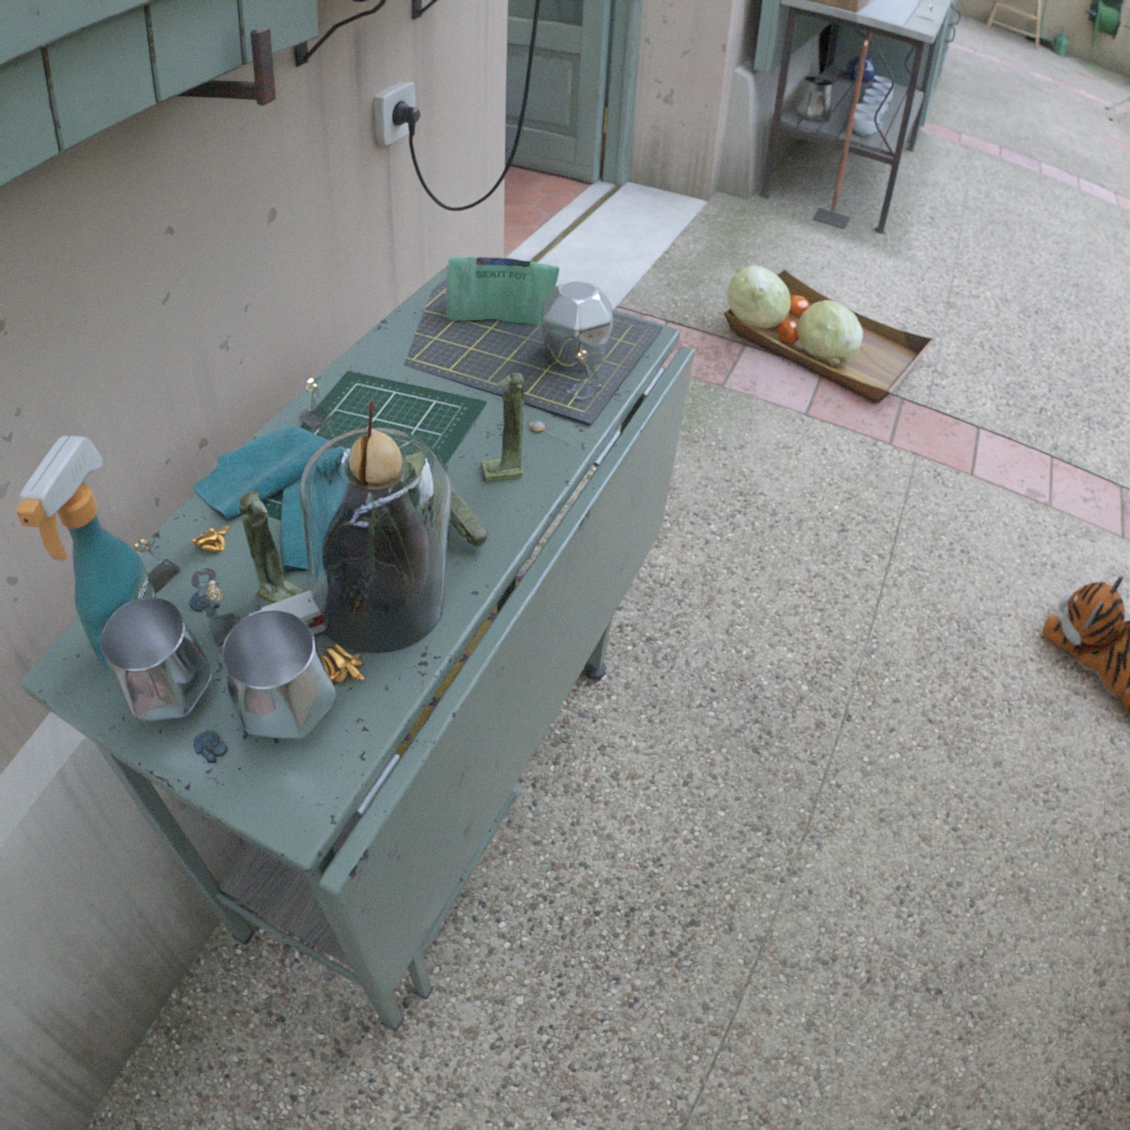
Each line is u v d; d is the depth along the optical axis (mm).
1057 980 1236
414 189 1318
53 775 920
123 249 831
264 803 663
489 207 1569
